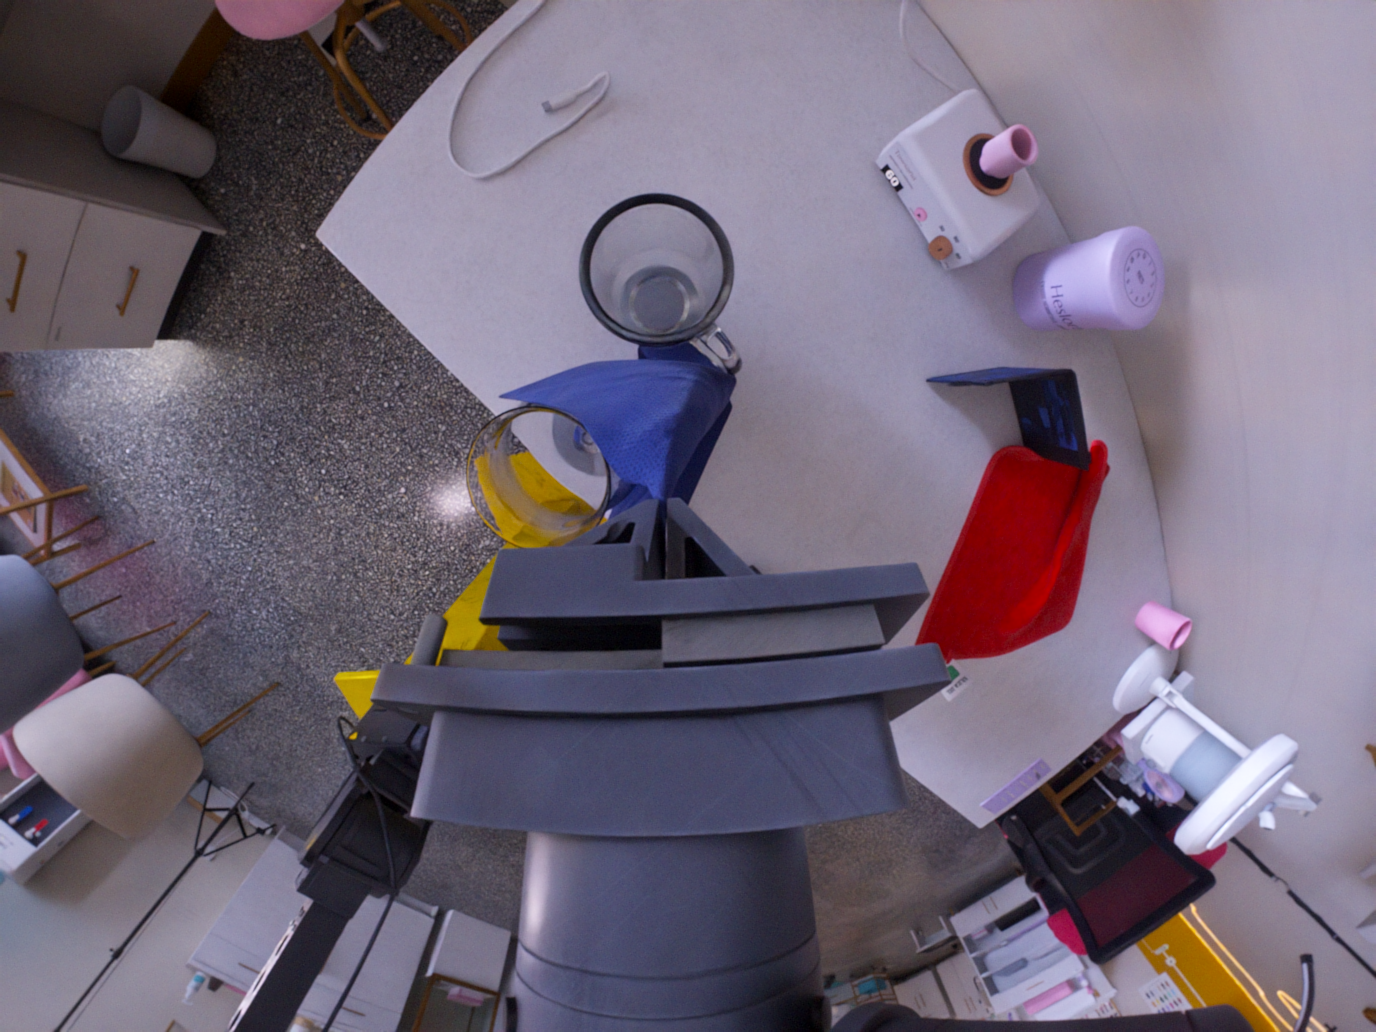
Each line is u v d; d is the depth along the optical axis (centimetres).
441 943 178.7
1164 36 11.9
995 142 20.5
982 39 21.1
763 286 30.3
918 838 199.7
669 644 6.8
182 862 120.6
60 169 34.1
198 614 115.5
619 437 14.4
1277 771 17.8
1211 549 35.8
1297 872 49.8
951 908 266.4
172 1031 67.7
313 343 90.9
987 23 19.7
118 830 56.1
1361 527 16.8
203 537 105.5
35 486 75.2
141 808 64.4
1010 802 61.3
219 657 123.0
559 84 23.6
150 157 52.6
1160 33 11.9
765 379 32.8
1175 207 19.2
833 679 6.0
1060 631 46.3
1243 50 9.1
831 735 5.7
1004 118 25.6
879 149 26.7
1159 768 51.6
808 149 26.6
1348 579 19.4
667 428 14.8
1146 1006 186.6
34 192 29.4
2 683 47.0
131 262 56.2
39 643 59.4
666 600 7.1
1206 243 18.8
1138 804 68.8
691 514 11.9
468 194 25.9
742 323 31.2
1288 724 32.8
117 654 119.3
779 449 34.9
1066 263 24.8
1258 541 28.4
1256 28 7.9
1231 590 35.3
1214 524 33.5
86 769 54.2
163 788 73.4
